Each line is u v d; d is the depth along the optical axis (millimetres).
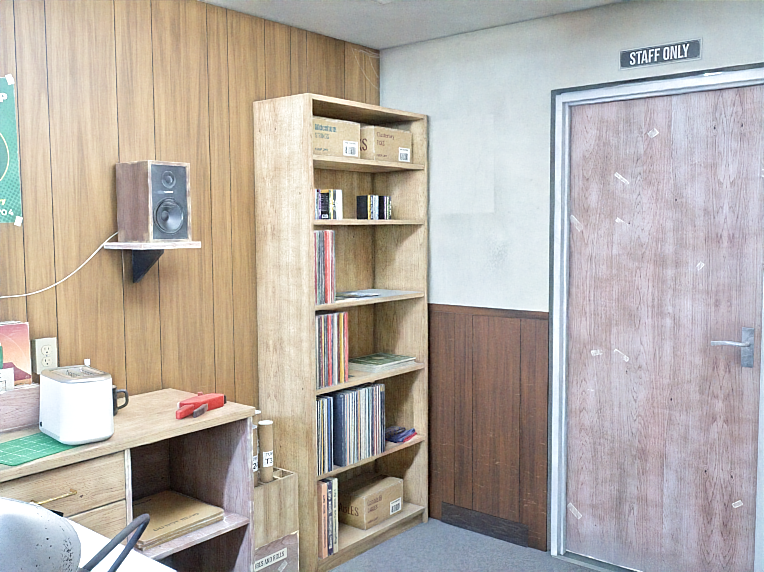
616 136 3099
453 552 3375
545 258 3280
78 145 2580
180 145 2900
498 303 3445
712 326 2904
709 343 2915
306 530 3123
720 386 2899
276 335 3166
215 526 2547
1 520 374
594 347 3218
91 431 2140
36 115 2464
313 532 3097
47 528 387
